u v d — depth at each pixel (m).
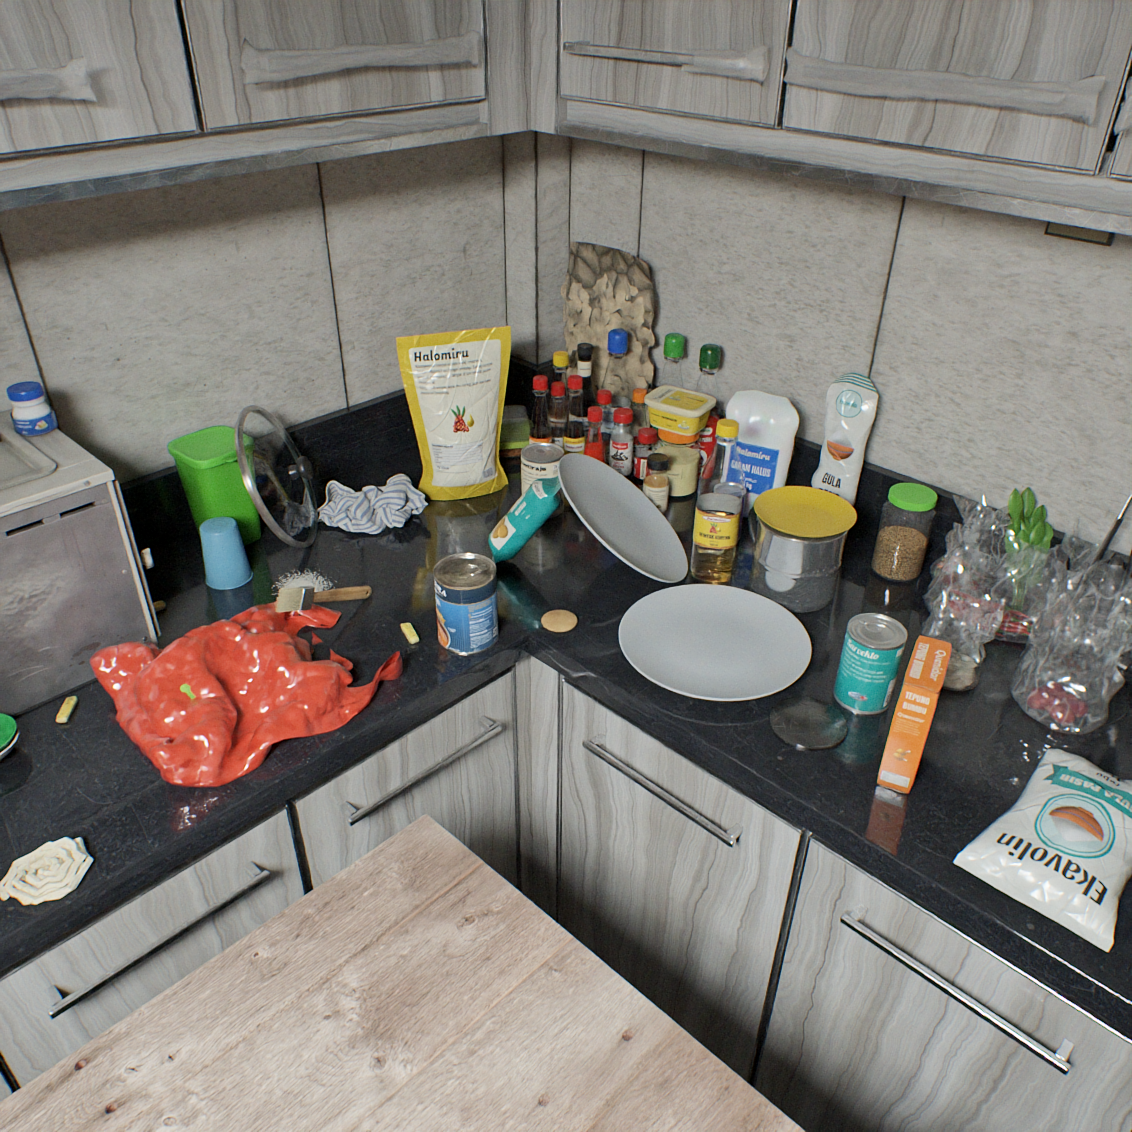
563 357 1.807
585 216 1.843
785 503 1.473
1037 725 1.250
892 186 1.059
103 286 1.393
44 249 1.318
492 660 1.368
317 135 1.186
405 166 1.669
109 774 1.162
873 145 1.075
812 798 1.140
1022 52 0.919
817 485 1.606
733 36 1.118
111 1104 0.905
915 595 1.495
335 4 1.115
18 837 1.080
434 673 1.327
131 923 1.111
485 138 1.765
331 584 1.506
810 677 1.327
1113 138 0.905
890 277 1.464
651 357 1.866
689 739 1.240
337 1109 0.903
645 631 1.390
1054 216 0.958
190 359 1.531
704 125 1.215
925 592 1.503
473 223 1.824
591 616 1.441
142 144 1.048
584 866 1.603
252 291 1.560
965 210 1.349
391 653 1.363
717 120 1.177
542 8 1.294
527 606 1.461
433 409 1.635
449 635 1.353
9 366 1.346
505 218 1.870
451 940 1.056
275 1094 0.914
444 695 1.322
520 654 1.410
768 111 1.124
